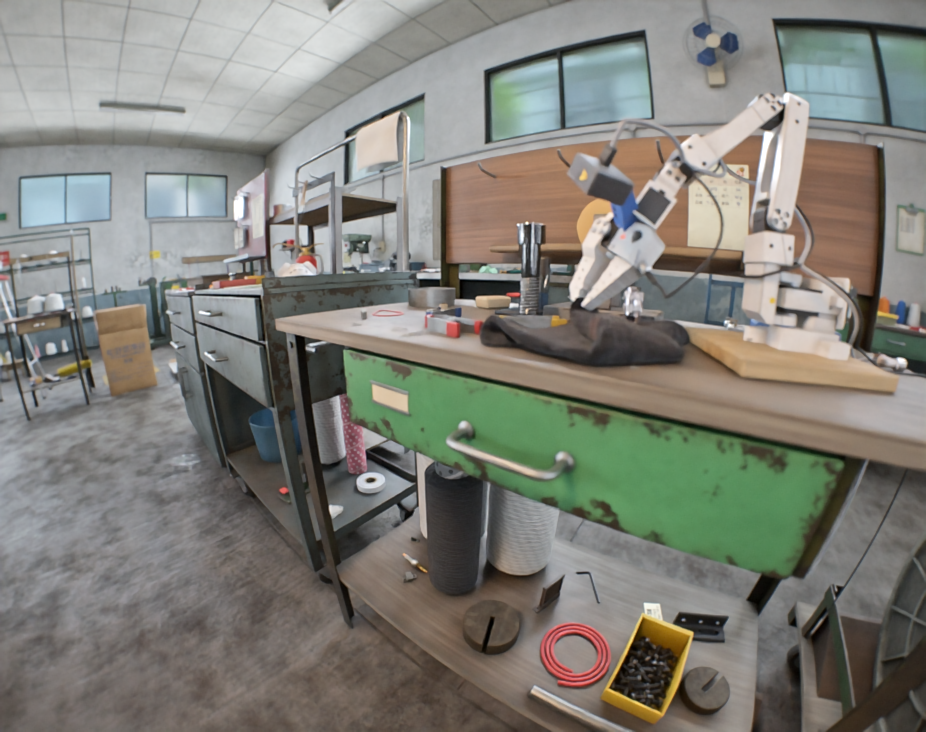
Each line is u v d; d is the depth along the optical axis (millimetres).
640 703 366
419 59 3218
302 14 2200
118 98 2590
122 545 854
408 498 1153
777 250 237
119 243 4207
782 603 647
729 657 413
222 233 5661
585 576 683
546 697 405
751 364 221
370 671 631
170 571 812
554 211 657
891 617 274
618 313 445
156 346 4303
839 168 314
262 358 655
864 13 770
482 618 561
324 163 4664
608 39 2059
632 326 264
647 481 227
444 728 504
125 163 3928
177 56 2289
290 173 5355
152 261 4722
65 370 1980
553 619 580
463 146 3165
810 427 148
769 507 171
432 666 654
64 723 269
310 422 629
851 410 149
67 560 703
